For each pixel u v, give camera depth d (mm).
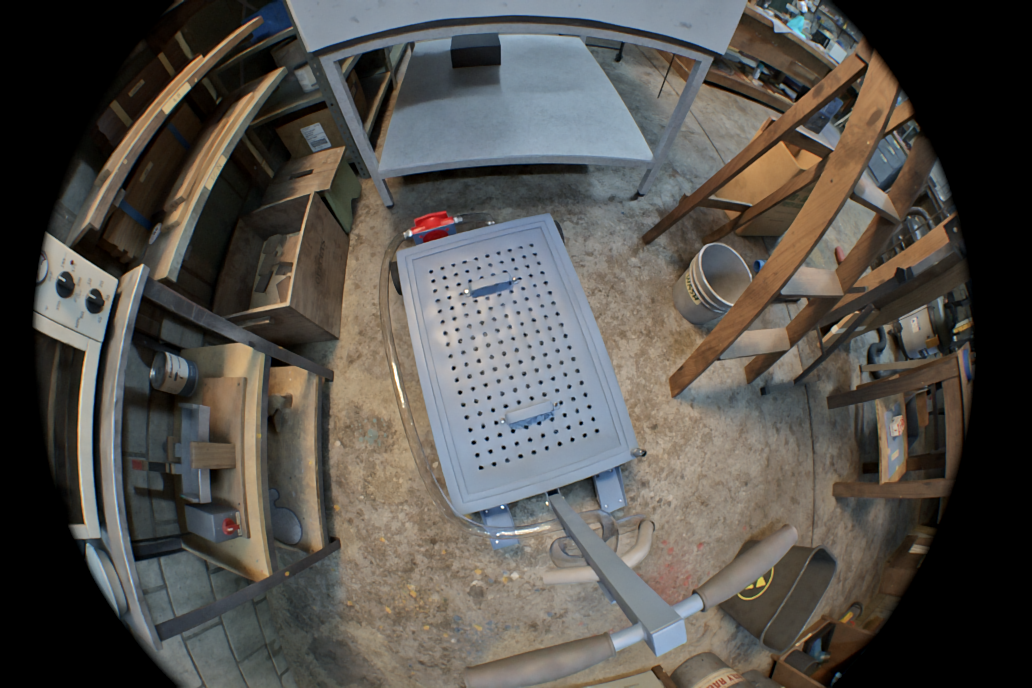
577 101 1147
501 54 1303
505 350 875
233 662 412
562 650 177
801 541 799
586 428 814
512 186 1263
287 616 747
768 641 460
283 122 936
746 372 1021
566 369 860
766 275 537
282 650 680
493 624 791
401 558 860
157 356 512
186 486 433
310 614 763
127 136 201
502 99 1143
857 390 785
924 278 447
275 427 834
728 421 978
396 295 1119
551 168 1298
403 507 912
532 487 767
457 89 1178
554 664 166
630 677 658
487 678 163
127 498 337
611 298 1113
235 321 781
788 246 456
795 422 961
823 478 875
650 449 961
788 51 1048
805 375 912
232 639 478
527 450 799
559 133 1068
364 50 554
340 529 880
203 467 439
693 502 900
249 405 607
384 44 552
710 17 412
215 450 489
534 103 1134
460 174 1288
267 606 740
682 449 956
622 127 1095
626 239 1188
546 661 169
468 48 1140
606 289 1123
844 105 1768
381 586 825
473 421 821
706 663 610
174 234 411
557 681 703
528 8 485
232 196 859
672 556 846
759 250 1198
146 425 479
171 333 615
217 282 837
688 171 1328
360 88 1161
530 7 482
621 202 1245
